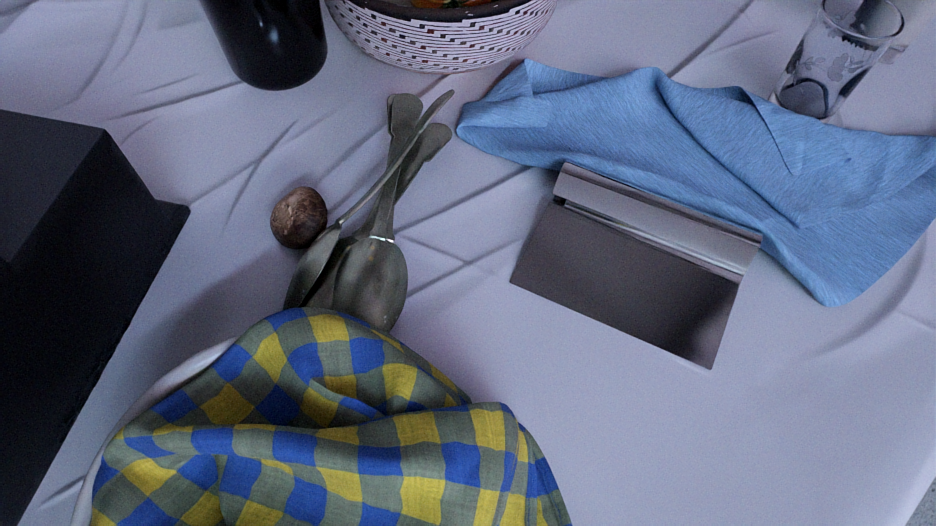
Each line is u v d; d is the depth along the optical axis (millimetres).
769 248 425
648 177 440
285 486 276
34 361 327
